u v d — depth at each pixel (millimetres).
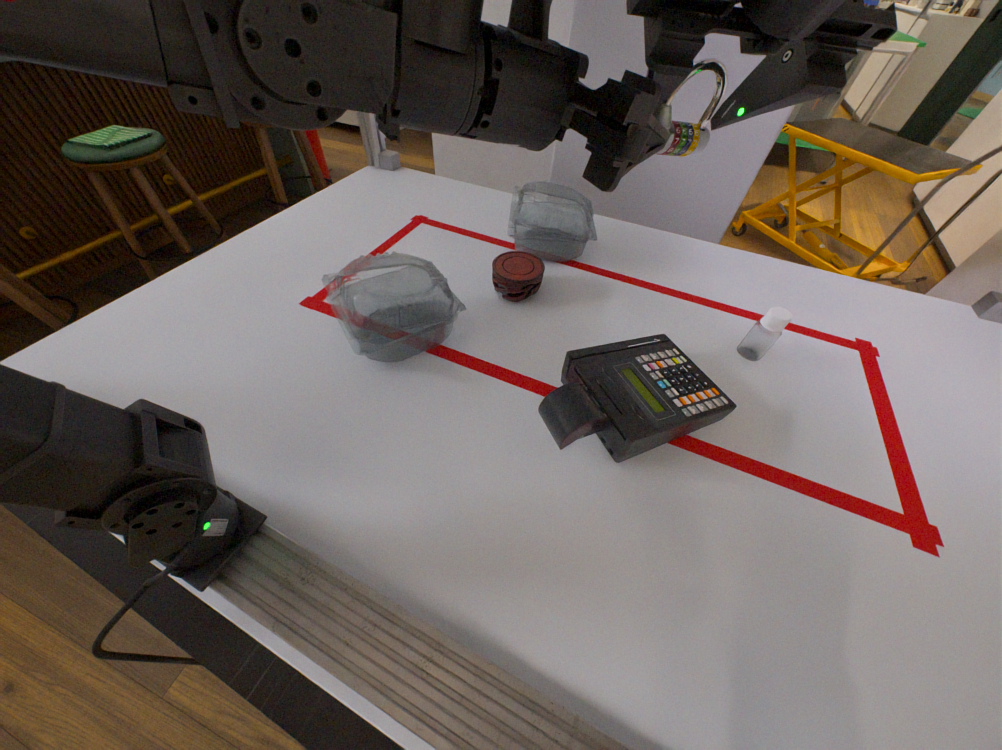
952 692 305
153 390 474
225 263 662
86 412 221
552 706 275
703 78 709
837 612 339
